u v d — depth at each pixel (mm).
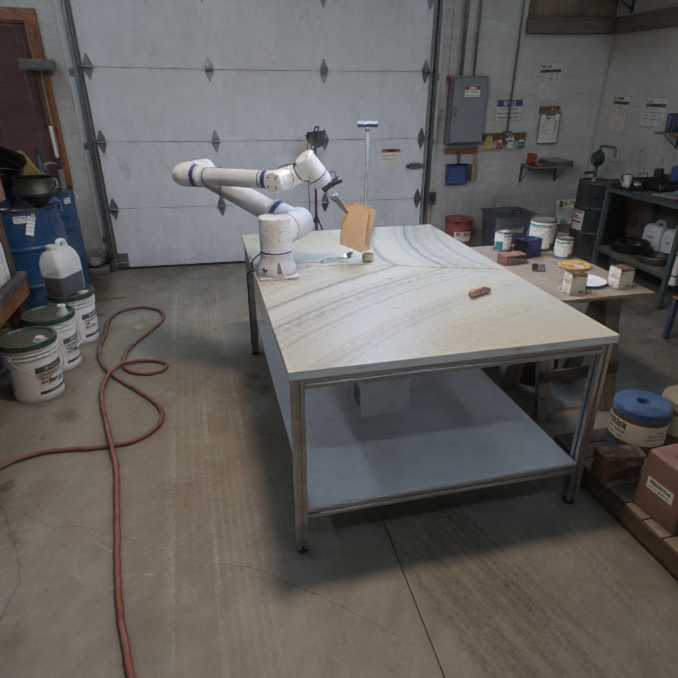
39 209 4040
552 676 1781
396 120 5516
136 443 2890
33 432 2983
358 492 2202
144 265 5581
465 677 1772
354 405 2795
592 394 2245
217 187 2891
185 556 2207
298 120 5319
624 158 5687
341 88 5283
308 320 2254
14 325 3652
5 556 2216
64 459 2771
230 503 2481
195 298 4827
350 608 1993
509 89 5693
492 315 2310
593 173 5597
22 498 2517
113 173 5170
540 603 2021
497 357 2049
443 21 5282
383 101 5414
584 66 5763
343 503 2163
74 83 4859
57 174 5166
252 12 4875
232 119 5192
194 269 5574
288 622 1942
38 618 1965
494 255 3484
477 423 2654
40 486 2589
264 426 3033
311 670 1788
